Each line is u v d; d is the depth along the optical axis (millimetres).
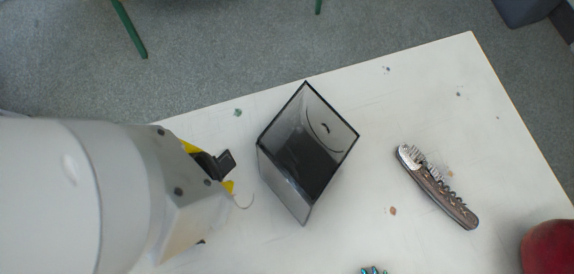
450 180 342
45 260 103
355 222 319
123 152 142
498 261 312
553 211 334
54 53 1451
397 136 359
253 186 328
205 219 204
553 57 1587
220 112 359
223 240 306
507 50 1593
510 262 312
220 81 1440
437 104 378
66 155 117
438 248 313
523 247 295
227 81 1442
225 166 284
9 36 1472
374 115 368
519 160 355
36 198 102
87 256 118
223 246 304
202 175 211
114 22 1538
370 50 1552
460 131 365
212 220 220
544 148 1391
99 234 122
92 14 1549
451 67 400
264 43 1536
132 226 139
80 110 1349
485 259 312
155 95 1395
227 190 240
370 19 1629
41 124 121
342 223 318
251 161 338
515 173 349
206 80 1438
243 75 1459
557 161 1370
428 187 326
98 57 1456
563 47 1614
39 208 102
